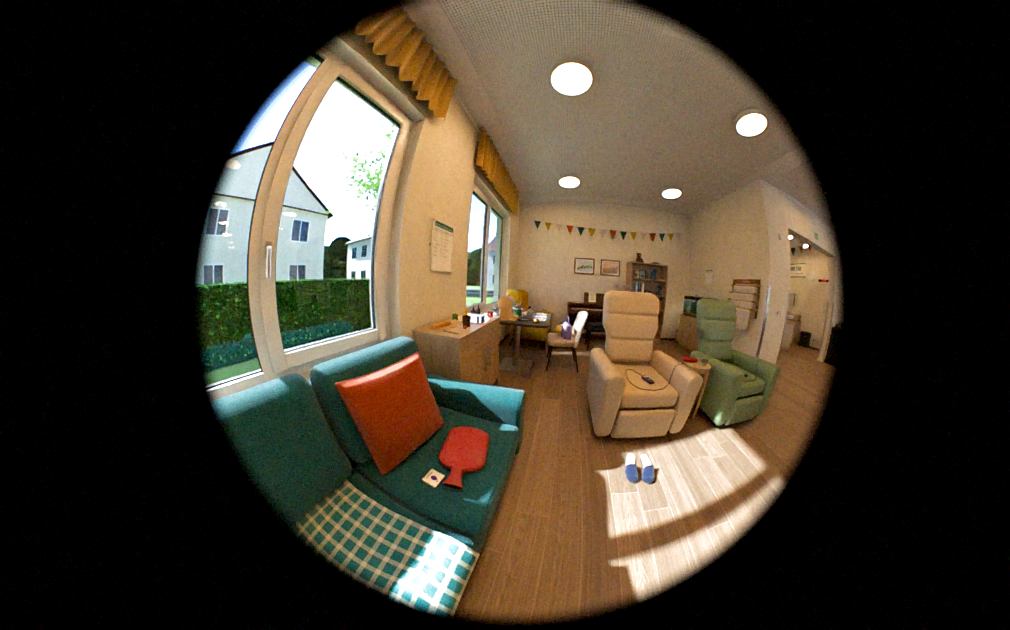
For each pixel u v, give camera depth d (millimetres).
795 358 1309
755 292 1544
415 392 644
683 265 3497
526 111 1463
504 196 2736
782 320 1188
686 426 1076
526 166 2679
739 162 1072
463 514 350
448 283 1715
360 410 432
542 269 4326
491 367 1813
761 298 1418
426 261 1370
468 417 880
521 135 1902
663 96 826
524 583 226
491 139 1984
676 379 1096
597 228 3930
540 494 736
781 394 804
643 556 248
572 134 1789
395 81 549
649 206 3431
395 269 1100
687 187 2228
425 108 902
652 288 3739
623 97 1027
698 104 704
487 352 1687
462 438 671
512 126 1729
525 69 897
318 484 209
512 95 1226
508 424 874
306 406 300
